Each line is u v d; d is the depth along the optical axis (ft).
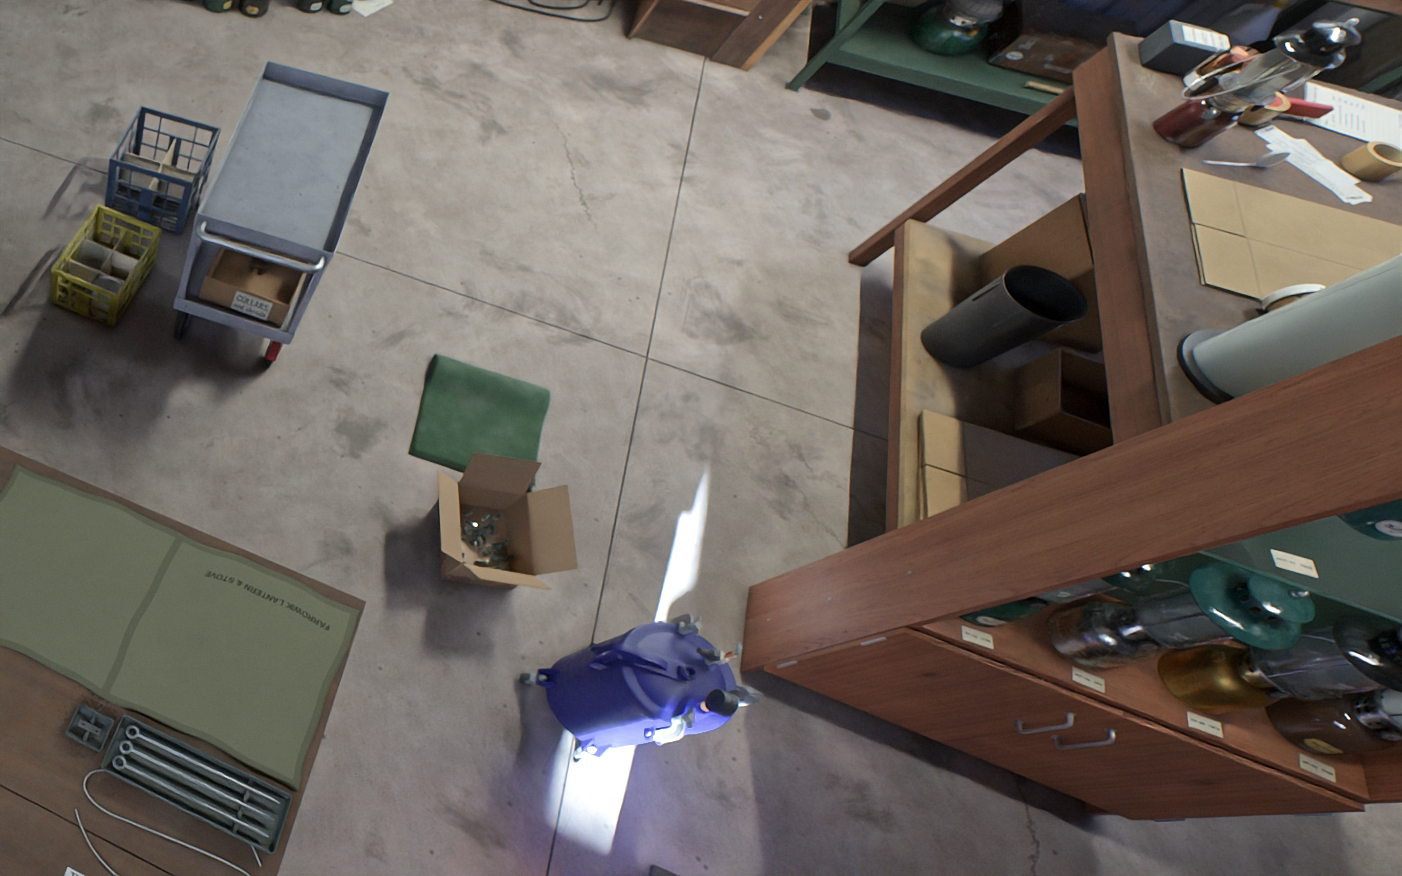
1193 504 4.929
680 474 8.905
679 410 9.267
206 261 9.522
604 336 9.731
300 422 9.219
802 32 12.217
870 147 11.128
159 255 10.327
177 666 5.115
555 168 10.973
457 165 11.007
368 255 10.308
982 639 6.321
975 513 6.271
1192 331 6.155
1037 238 8.598
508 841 7.285
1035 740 6.783
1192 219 6.624
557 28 12.281
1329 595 4.752
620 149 11.128
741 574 8.390
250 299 8.893
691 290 10.035
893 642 6.575
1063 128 11.283
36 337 9.768
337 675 5.090
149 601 5.307
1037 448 8.023
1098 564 5.291
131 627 5.228
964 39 10.733
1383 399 4.311
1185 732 6.060
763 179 10.867
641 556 8.482
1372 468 4.239
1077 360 8.197
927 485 7.846
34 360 9.619
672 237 10.419
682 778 7.514
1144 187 6.816
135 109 11.534
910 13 11.371
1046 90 10.604
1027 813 7.374
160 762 4.810
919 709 7.123
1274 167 6.916
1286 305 5.622
